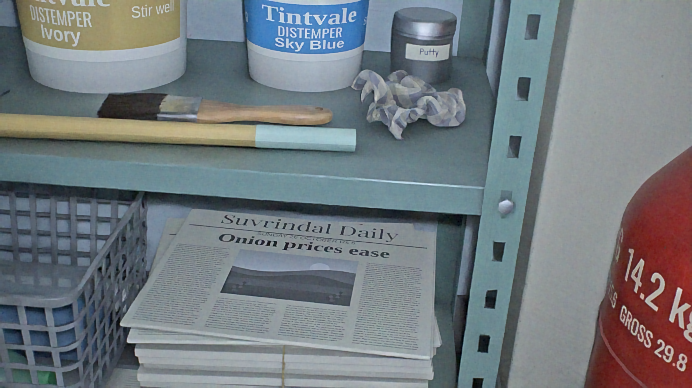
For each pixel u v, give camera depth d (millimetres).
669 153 957
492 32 1035
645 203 792
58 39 817
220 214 1082
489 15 1003
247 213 1173
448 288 1193
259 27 865
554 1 610
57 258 1144
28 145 715
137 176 700
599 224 1003
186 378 872
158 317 866
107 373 999
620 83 923
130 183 704
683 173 769
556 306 1060
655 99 928
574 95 932
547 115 984
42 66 846
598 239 1013
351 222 1095
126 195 1172
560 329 1076
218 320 866
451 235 1153
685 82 918
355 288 936
